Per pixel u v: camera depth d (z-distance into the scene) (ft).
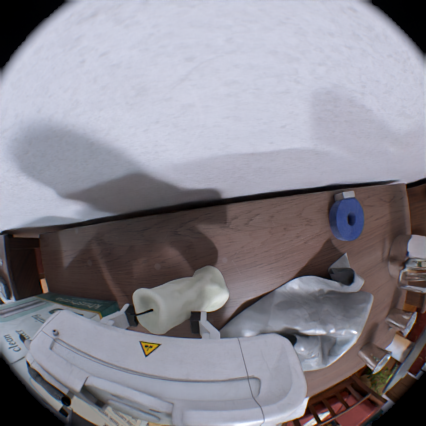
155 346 0.275
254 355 0.261
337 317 0.657
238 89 0.186
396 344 1.251
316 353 0.607
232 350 0.281
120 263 0.892
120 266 0.890
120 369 0.190
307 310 0.736
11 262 0.583
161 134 0.270
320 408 1.455
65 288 0.868
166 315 0.386
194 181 0.587
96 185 0.425
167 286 0.469
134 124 0.221
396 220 0.895
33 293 0.772
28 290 0.715
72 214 0.709
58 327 0.216
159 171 0.441
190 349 0.281
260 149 0.393
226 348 0.287
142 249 0.900
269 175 0.633
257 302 0.836
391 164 0.524
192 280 0.591
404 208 0.904
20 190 0.242
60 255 0.895
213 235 0.905
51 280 0.872
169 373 0.207
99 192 0.493
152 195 0.678
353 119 0.236
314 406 1.648
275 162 0.494
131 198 0.661
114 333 0.284
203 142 0.328
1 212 0.277
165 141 0.297
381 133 0.264
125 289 0.876
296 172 0.624
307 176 0.702
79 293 0.867
